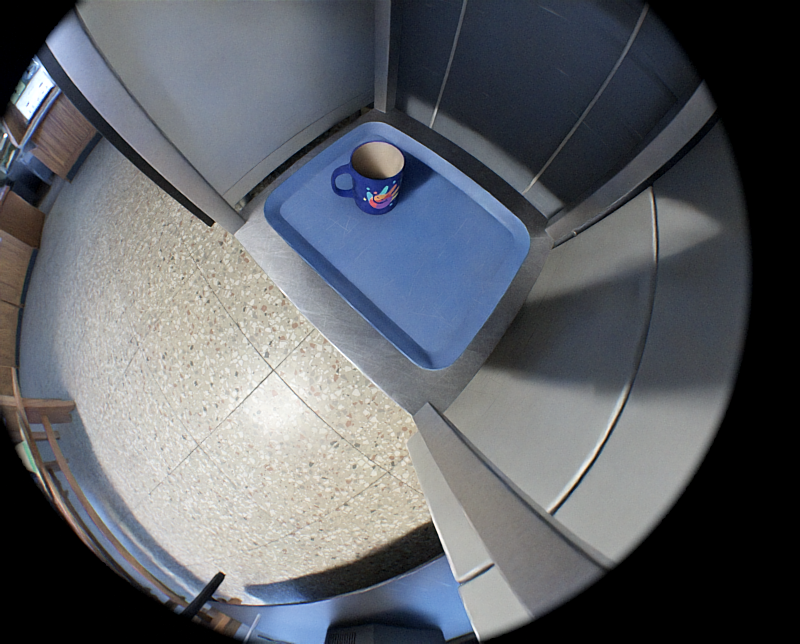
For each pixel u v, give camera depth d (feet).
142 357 1.749
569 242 1.399
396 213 1.305
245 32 0.670
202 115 0.891
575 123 0.865
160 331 1.835
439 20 0.927
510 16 0.604
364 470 1.480
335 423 1.613
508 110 1.204
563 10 0.331
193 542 0.966
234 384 1.704
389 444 1.548
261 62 0.893
